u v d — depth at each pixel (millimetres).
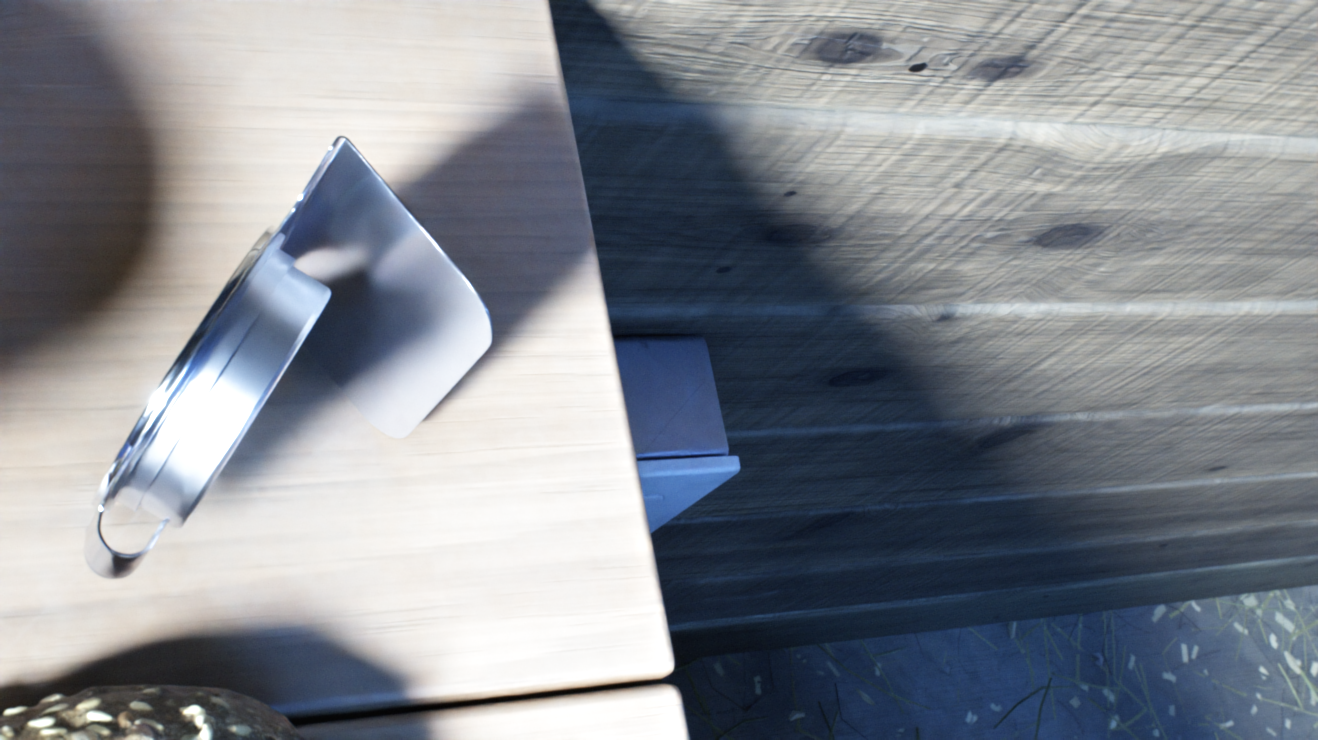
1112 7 460
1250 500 1156
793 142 502
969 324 691
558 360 346
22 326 303
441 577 319
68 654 286
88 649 288
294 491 313
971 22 454
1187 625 1567
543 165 362
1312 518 1273
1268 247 670
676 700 329
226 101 337
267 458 313
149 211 321
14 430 296
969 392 782
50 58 324
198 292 320
